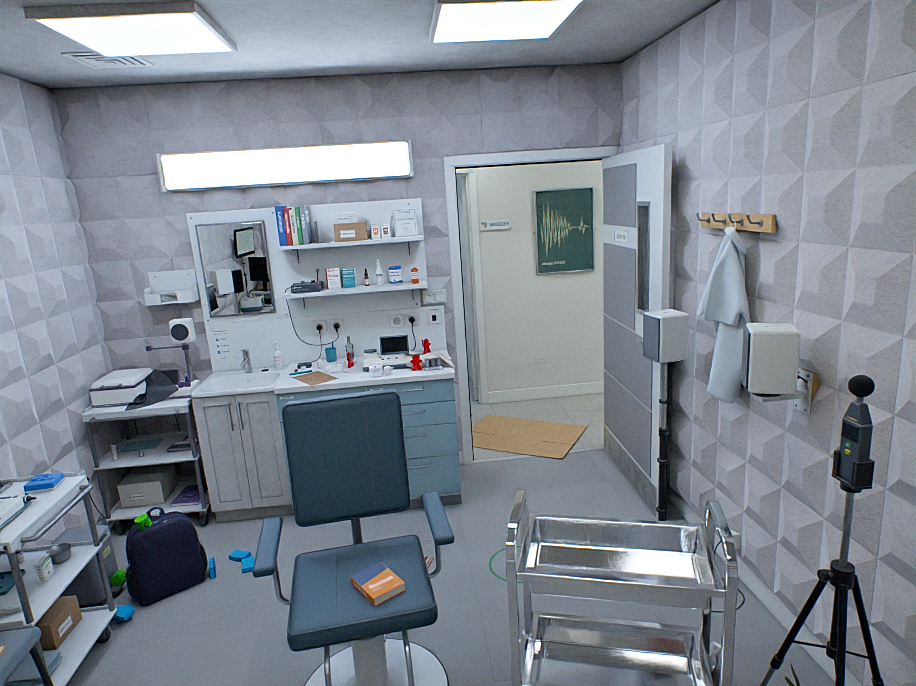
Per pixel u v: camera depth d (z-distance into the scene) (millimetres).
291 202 3677
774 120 2236
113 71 3119
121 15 2169
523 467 4123
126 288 3688
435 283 3880
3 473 2703
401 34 2784
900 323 1765
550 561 2144
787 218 2213
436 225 3778
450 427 3494
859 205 1853
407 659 1923
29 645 2006
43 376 3095
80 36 2386
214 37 2517
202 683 2401
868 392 1536
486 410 5276
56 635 2452
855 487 1582
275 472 3566
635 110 3508
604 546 2204
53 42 2561
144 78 3318
